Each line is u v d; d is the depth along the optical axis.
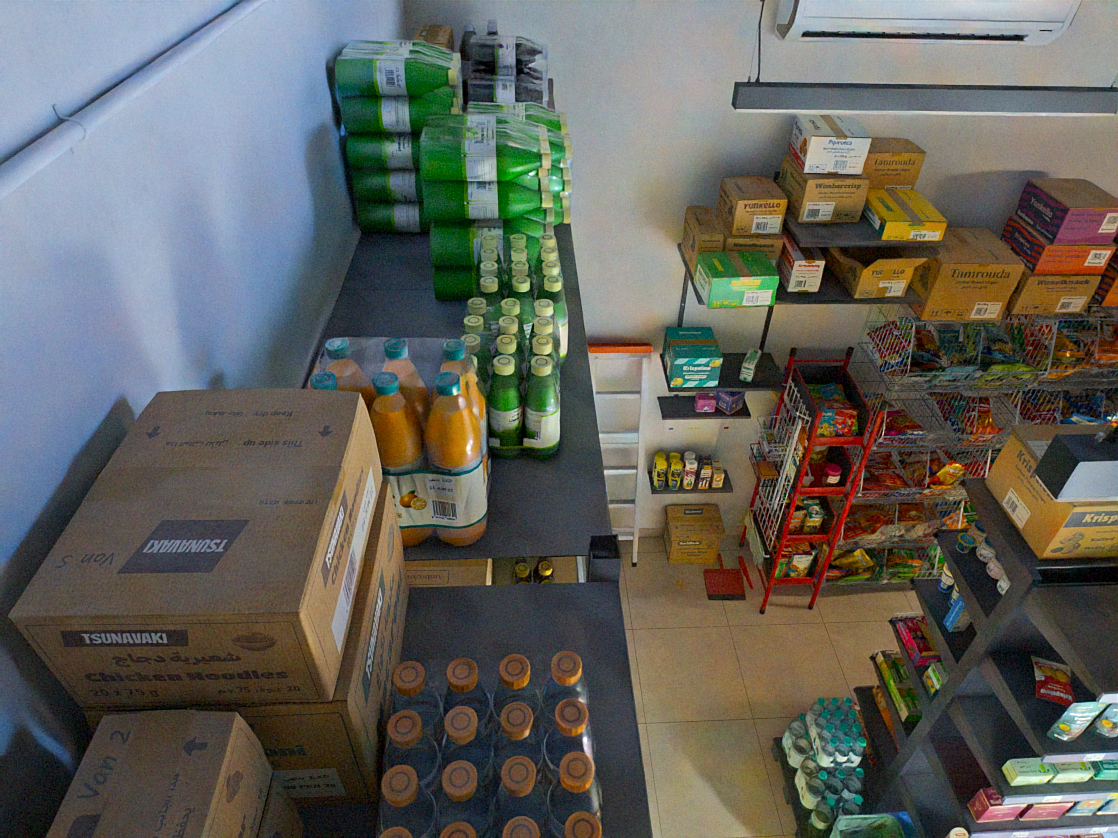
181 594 0.619
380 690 0.844
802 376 4.045
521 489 1.263
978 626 2.661
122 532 0.670
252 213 1.240
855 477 3.908
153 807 0.599
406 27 2.945
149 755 0.632
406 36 2.961
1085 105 2.220
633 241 3.604
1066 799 2.539
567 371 1.536
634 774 0.891
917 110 2.202
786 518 4.070
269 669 0.658
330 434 0.782
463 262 1.653
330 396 0.834
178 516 0.687
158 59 0.902
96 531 0.670
